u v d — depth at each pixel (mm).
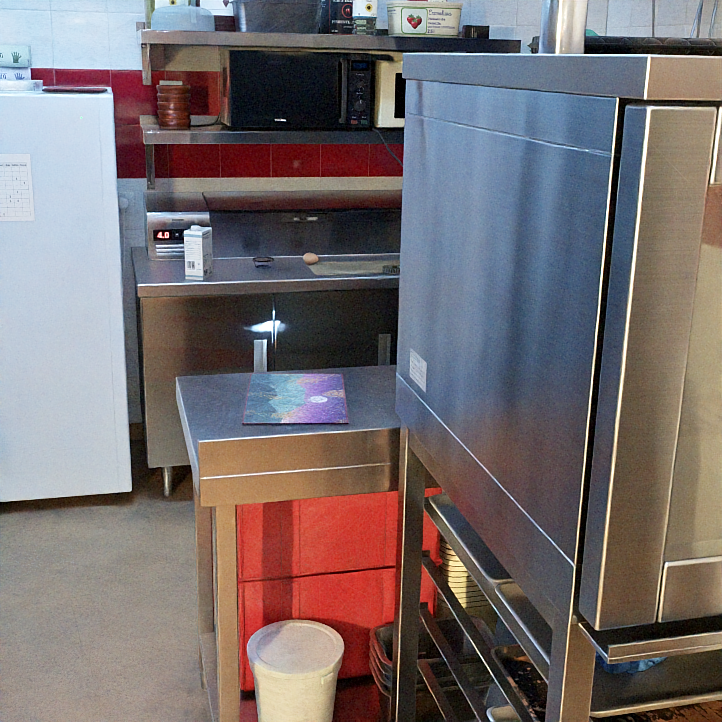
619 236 980
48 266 3245
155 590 2983
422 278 1602
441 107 1471
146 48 3612
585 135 1035
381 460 1855
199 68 3787
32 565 3112
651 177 939
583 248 1052
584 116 1035
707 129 939
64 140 3148
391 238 3843
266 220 3695
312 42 3425
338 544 2172
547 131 1123
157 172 3857
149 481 3741
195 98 3815
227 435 1977
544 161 1135
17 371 3316
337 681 2284
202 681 2511
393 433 1845
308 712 2033
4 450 3380
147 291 3282
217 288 3336
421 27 3552
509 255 1248
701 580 1090
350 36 3451
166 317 3342
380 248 3843
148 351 3359
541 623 1459
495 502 1338
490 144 1291
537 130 1149
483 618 2406
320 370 2399
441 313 1518
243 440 1777
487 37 3626
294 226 3736
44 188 3174
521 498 1249
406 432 1774
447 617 2232
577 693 1190
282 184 3989
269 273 3477
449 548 2332
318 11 3444
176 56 3755
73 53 3665
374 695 2237
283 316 3441
